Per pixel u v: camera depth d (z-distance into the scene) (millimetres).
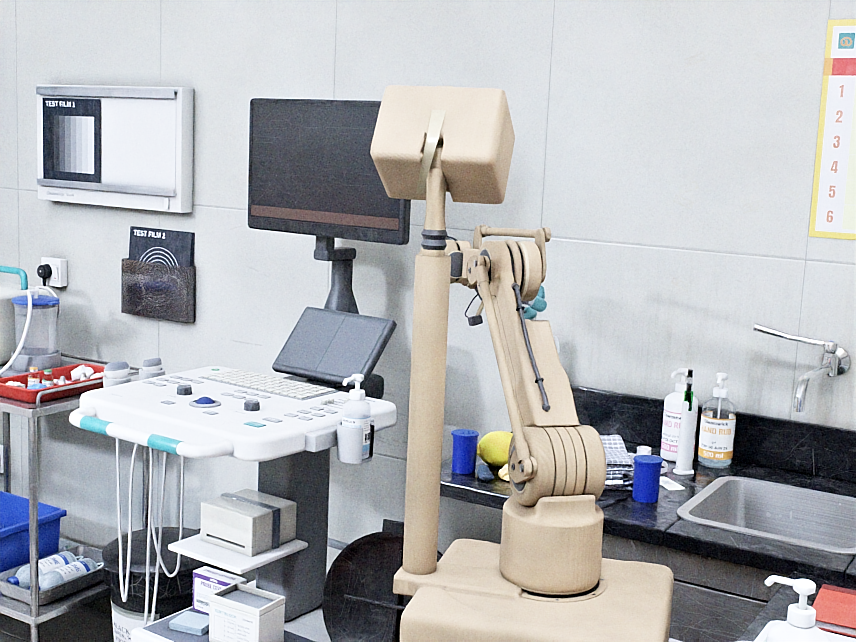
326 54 2880
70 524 3586
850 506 2173
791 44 2291
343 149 2537
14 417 3668
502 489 2157
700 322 2454
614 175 2517
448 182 1624
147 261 3267
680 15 2401
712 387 2456
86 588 3121
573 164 2565
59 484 3592
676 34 2410
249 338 3118
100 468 3486
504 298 1814
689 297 2460
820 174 2289
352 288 2920
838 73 2250
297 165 2620
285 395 2469
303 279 2998
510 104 2629
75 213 3416
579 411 2602
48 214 3478
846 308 2293
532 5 2573
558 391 1713
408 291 2832
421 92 1623
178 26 3123
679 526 1990
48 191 3393
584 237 2571
